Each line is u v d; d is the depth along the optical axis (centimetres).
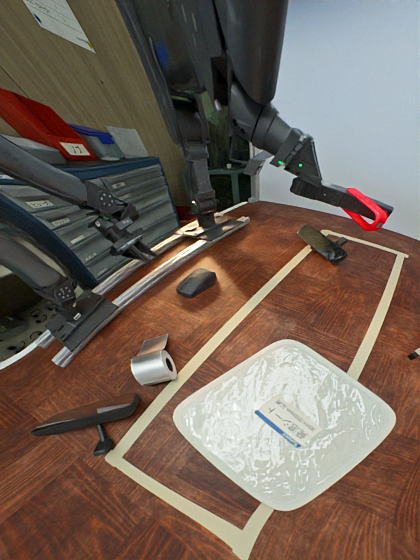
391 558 25.8
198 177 50.9
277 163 29.6
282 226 80.2
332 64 49.4
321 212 90.3
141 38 32.6
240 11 20.0
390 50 46.0
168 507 28.4
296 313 54.4
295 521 27.8
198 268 64.2
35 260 32.0
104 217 40.5
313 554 25.6
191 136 40.4
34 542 27.0
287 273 63.0
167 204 138.0
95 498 28.8
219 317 53.3
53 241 93.6
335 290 59.4
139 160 98.7
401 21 44.6
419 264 69.2
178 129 37.4
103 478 30.4
